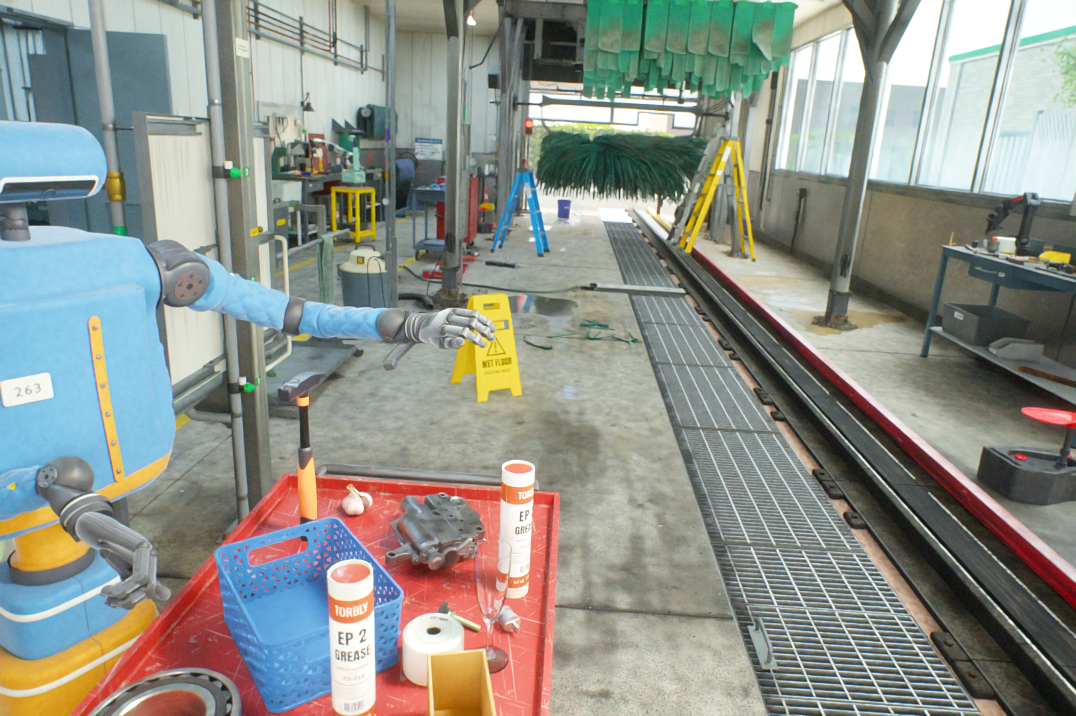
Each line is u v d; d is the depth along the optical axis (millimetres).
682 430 3936
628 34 5563
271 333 2822
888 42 5818
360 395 4154
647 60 5783
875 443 3813
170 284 1277
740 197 10755
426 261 8729
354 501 1413
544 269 8657
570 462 3444
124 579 1011
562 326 6004
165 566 2440
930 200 7037
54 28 5348
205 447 3361
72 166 1076
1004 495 3332
